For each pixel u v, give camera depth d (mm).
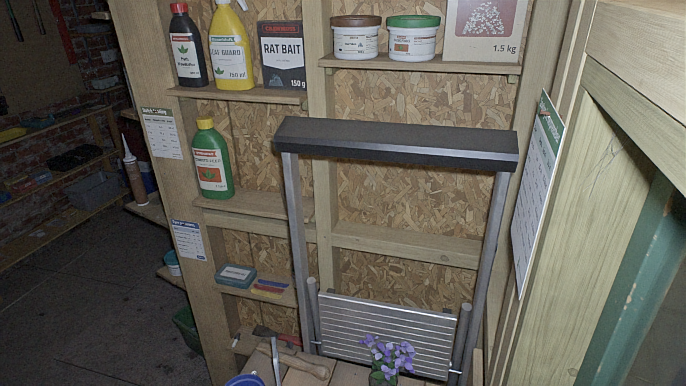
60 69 2791
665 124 213
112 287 2520
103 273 2643
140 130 3134
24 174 2682
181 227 1275
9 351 2096
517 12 753
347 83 999
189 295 1469
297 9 950
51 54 2718
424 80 940
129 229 3108
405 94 969
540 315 489
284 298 1283
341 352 1010
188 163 1159
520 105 789
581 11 409
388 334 939
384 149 681
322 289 1253
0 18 2400
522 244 482
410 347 859
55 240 2947
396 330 927
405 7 880
